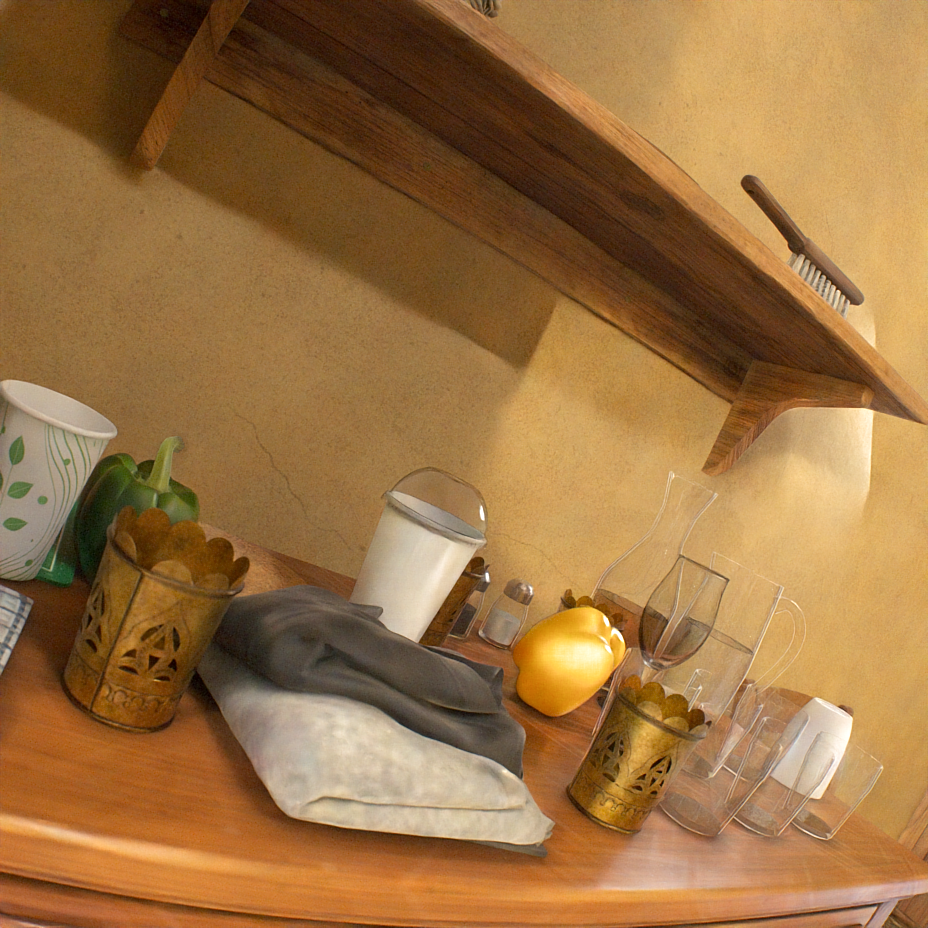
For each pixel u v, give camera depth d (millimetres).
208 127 691
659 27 868
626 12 844
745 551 1145
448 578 605
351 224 774
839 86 1017
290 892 319
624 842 499
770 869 546
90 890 305
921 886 668
